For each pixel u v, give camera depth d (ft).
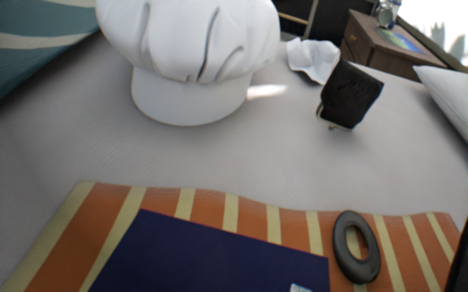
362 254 0.808
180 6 0.890
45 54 1.004
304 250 0.759
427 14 4.812
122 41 0.818
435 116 1.900
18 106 0.855
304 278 0.696
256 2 1.109
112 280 0.566
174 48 0.837
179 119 1.002
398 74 3.337
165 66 0.832
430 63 3.299
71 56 1.146
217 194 0.817
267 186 0.913
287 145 1.122
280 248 0.741
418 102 2.019
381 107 1.730
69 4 1.485
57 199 0.669
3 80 0.849
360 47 3.635
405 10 5.642
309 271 0.715
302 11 7.215
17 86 0.920
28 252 0.560
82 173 0.744
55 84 0.984
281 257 0.721
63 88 0.981
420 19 4.990
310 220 0.848
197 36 0.866
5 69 0.897
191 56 0.846
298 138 1.185
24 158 0.726
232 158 0.966
